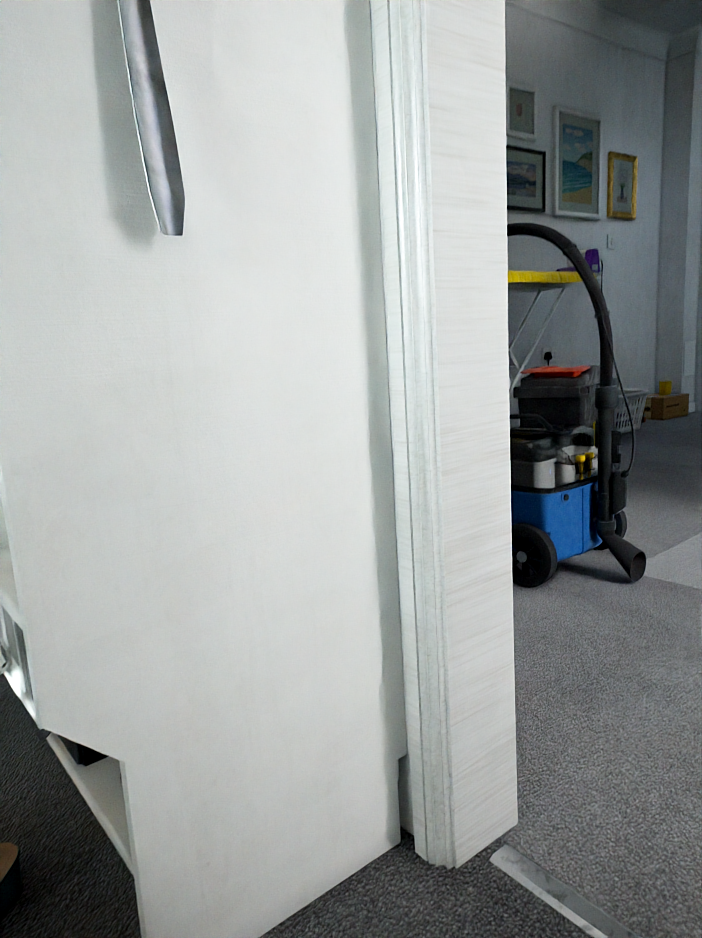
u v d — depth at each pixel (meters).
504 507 0.833
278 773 0.765
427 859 0.869
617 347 4.569
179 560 0.661
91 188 0.575
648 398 4.603
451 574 0.787
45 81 0.545
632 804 0.949
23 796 1.049
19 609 0.592
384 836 0.882
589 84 4.063
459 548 0.791
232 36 0.636
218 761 0.715
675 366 4.781
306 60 0.686
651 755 1.053
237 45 0.640
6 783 1.084
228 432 0.678
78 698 0.616
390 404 0.806
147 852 0.676
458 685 0.817
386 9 0.686
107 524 0.614
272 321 0.695
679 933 0.751
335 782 0.819
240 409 0.684
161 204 0.587
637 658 1.355
